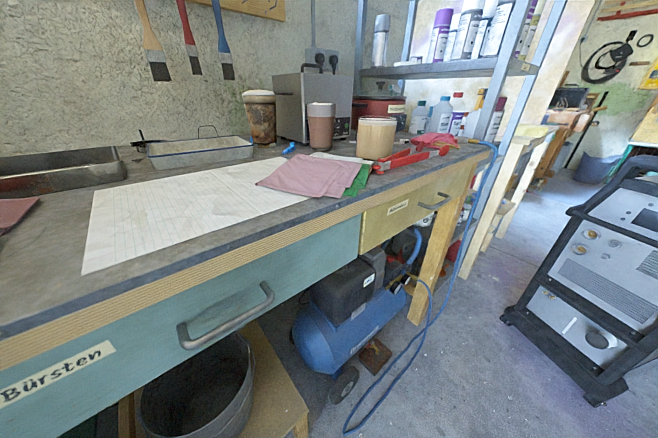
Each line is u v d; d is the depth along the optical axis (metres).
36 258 0.208
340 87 0.636
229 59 0.672
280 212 0.292
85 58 0.537
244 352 0.627
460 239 1.323
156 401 0.523
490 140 0.900
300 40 0.841
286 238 0.286
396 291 0.878
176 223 0.264
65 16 0.495
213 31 0.669
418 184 0.469
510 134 0.951
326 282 0.695
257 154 0.561
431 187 0.547
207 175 0.415
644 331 0.676
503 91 0.965
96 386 0.216
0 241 0.231
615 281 0.722
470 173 0.723
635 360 0.683
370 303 0.830
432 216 1.072
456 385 0.869
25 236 0.239
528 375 0.903
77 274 0.191
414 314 1.078
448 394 0.843
